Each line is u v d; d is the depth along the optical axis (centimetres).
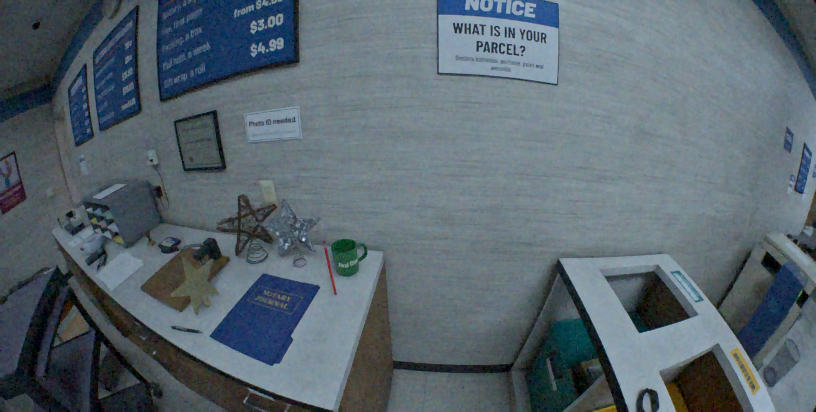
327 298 69.3
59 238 74.0
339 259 74.8
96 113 83.4
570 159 70.1
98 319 106.9
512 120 68.1
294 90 71.7
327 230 92.9
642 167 65.9
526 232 83.1
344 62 66.7
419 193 81.9
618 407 32.3
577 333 94.9
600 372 88.2
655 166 64.5
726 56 34.1
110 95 75.8
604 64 55.0
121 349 95.4
